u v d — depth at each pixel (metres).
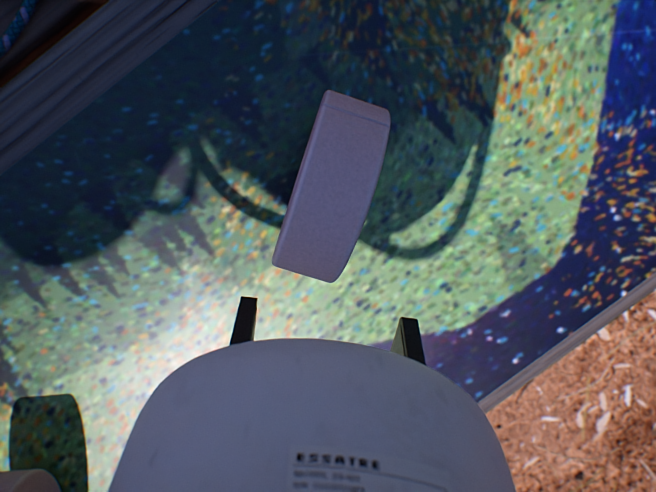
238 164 0.243
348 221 0.180
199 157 0.241
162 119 0.238
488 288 0.257
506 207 0.251
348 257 0.187
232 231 0.247
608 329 0.922
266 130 0.241
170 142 0.240
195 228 0.246
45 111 0.236
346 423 0.087
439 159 0.247
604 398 0.940
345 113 0.187
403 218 0.250
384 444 0.085
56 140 0.237
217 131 0.240
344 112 0.187
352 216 0.179
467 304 0.257
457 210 0.251
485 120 0.245
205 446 0.084
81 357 0.251
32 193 0.240
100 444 0.258
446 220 0.251
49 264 0.245
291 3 0.234
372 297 0.254
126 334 0.251
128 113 0.237
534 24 0.240
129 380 0.254
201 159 0.241
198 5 0.233
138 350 0.252
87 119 0.237
